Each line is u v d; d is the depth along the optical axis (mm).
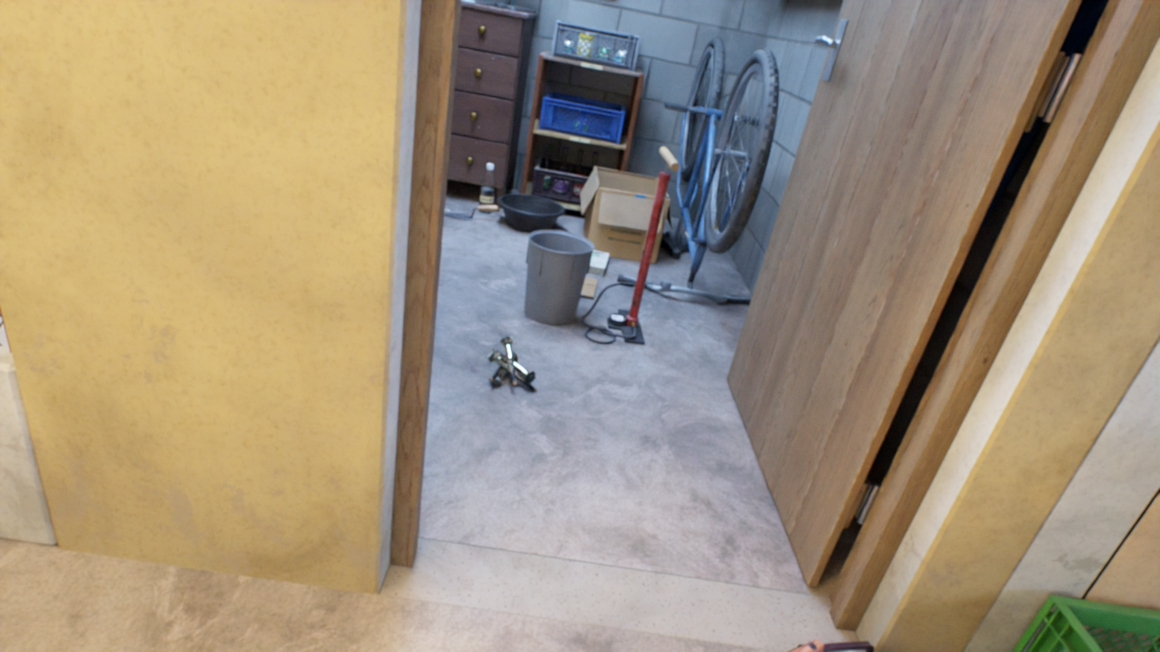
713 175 2312
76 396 990
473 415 1695
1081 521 1056
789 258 1710
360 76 782
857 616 1258
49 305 924
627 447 1688
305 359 954
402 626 1114
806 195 1660
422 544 1282
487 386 1829
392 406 1028
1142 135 811
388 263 886
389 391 991
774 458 1611
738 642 1206
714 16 3303
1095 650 999
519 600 1204
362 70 779
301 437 1015
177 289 909
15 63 783
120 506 1084
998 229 1287
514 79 3042
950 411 1052
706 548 1410
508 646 1116
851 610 1252
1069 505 1043
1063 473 1016
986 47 1027
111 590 1078
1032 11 935
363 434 1010
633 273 2832
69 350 955
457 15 830
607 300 2519
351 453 1026
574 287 2197
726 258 3251
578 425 1738
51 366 968
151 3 751
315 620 1095
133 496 1074
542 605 1203
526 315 2273
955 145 1069
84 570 1101
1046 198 899
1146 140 804
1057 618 1080
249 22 758
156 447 1029
